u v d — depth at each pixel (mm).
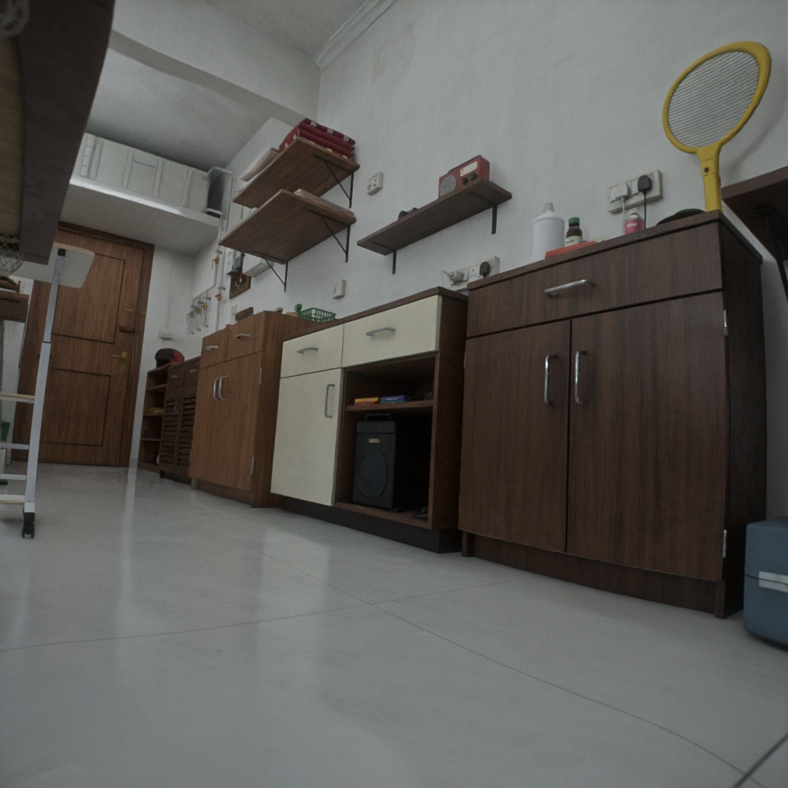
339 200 2855
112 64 3297
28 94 492
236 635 733
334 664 656
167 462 3531
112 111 3816
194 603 865
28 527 1215
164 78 3441
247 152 4217
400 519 1543
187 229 4496
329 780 403
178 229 4505
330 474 1857
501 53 1952
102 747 420
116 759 406
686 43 1360
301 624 801
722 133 1257
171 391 3656
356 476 1816
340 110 2977
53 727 446
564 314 1241
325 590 1004
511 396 1339
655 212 1396
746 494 992
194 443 2922
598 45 1589
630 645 767
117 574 1000
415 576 1166
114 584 927
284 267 3349
